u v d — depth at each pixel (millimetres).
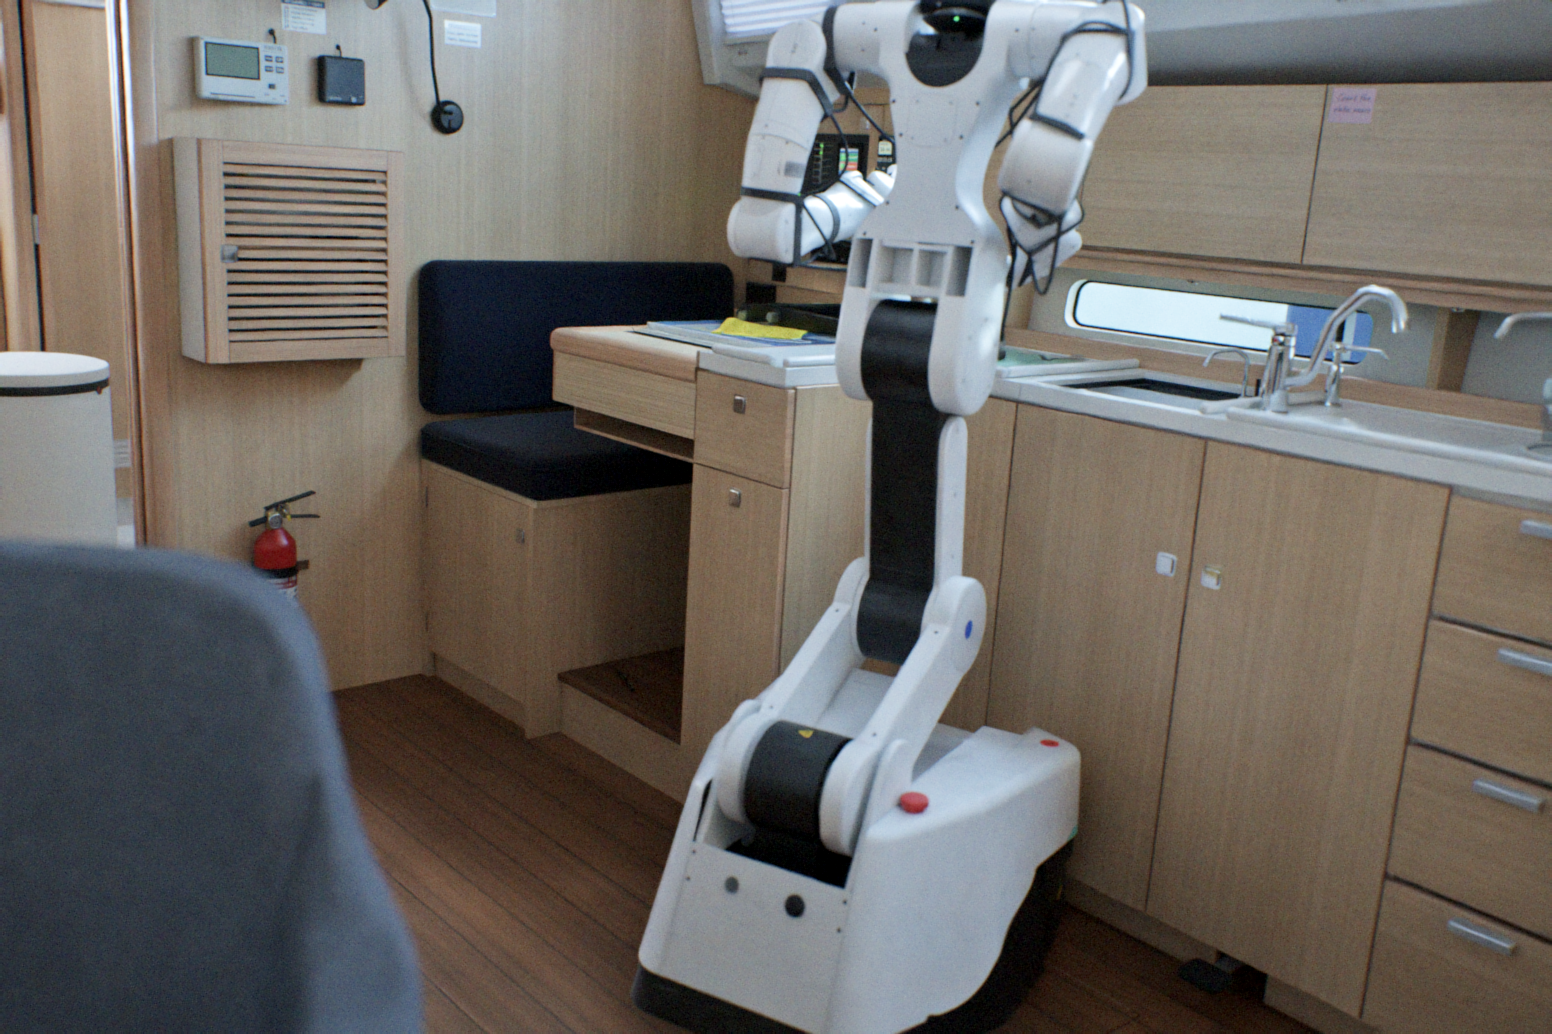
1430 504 1888
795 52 2084
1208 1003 2221
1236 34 2466
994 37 1947
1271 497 2059
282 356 2884
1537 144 2205
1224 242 2620
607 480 3029
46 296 3543
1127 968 2306
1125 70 1804
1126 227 2774
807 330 3004
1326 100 2448
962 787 2039
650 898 2434
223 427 2986
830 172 3540
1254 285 2589
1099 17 1864
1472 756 1884
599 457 3015
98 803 958
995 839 2015
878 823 1908
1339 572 1994
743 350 2448
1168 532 2196
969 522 2501
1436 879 1939
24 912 966
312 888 932
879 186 2376
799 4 3264
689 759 2701
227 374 2968
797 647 2515
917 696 2040
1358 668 1989
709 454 2551
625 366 2722
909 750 1975
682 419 2608
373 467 3231
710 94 3628
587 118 3405
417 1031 873
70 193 4251
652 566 3200
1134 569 2251
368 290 2976
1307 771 2065
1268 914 2140
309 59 2942
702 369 2568
